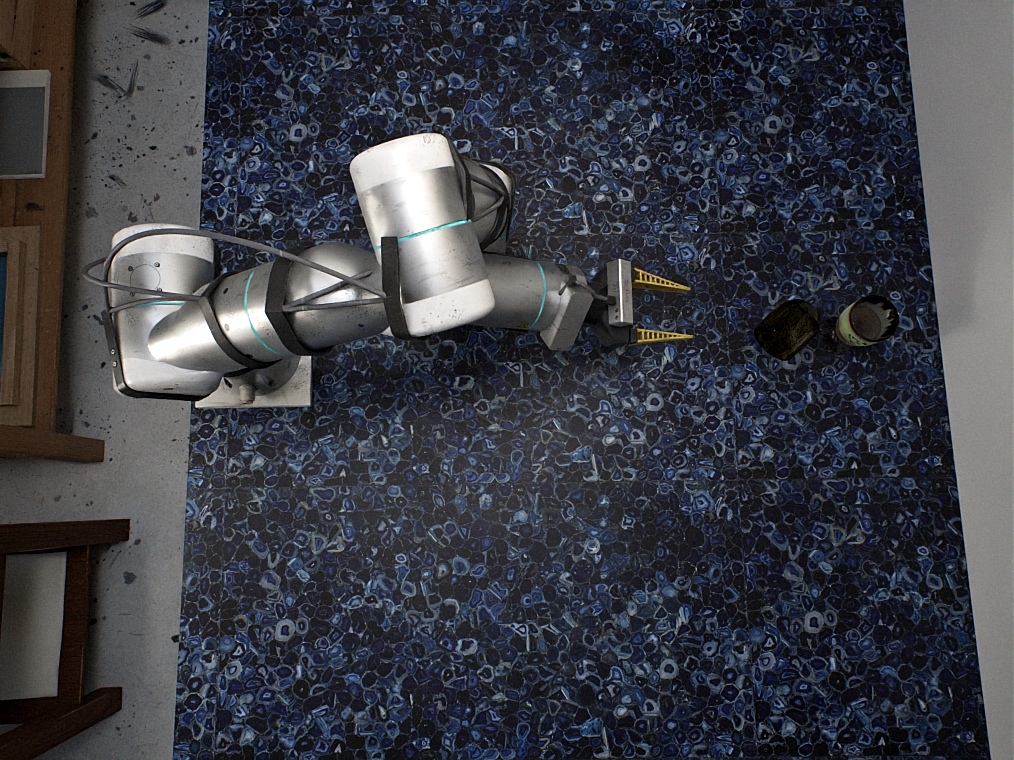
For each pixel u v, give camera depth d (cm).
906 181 138.6
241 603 126.9
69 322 225.2
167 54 239.1
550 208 138.0
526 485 129.9
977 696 124.2
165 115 235.8
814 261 136.2
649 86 141.8
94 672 209.2
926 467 130.2
